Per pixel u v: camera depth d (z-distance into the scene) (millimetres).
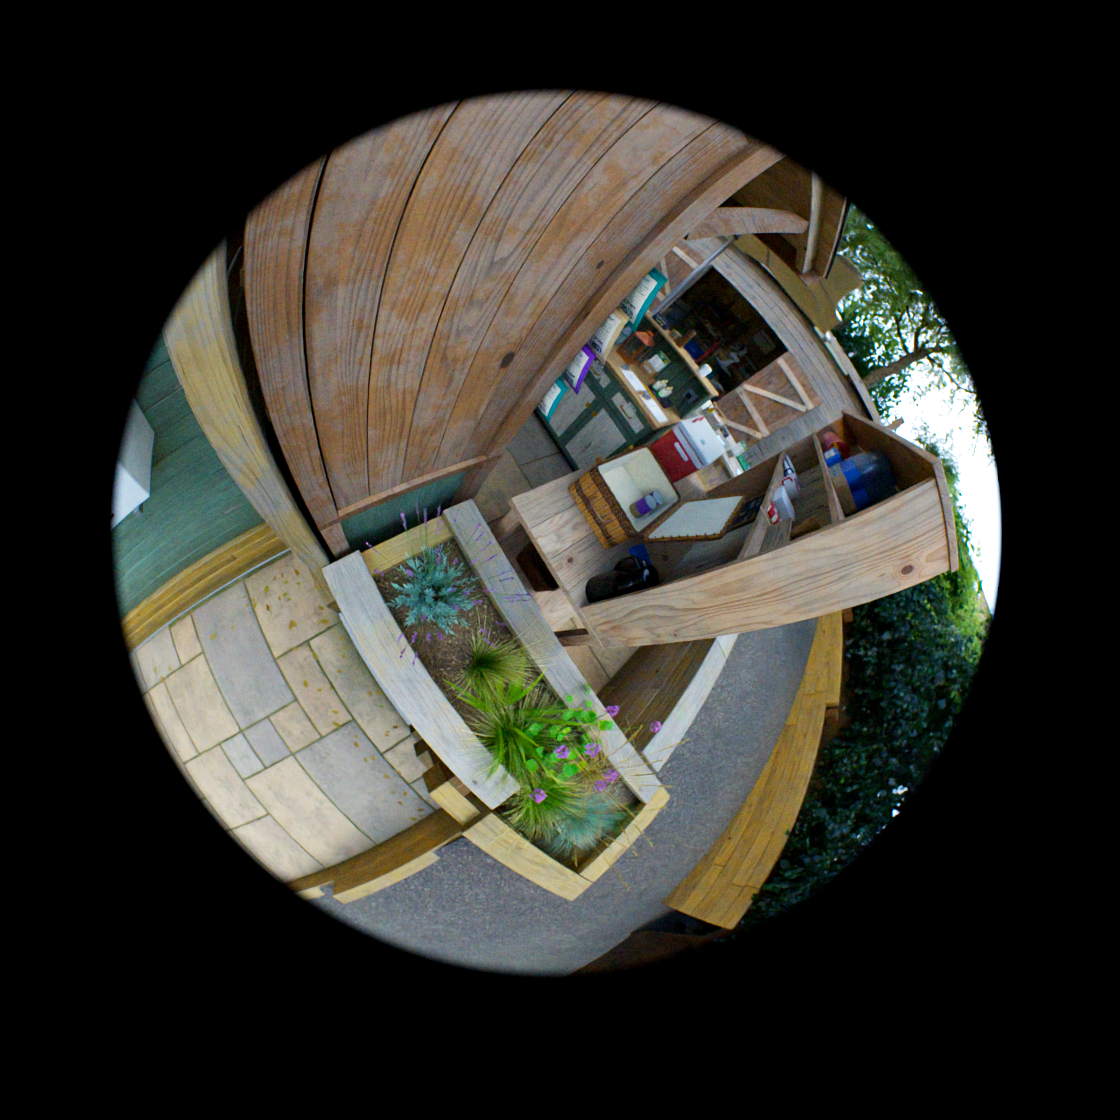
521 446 2293
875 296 2851
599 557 1270
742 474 1755
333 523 695
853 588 404
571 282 420
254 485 319
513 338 511
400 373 426
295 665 1314
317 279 174
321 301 205
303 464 421
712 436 1697
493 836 717
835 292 711
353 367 342
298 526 521
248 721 939
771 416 3188
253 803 631
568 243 320
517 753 941
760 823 1479
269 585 1372
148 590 471
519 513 1148
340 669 1483
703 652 1615
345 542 858
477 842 678
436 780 811
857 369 8490
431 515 1383
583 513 1291
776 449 3463
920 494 243
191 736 531
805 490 1164
